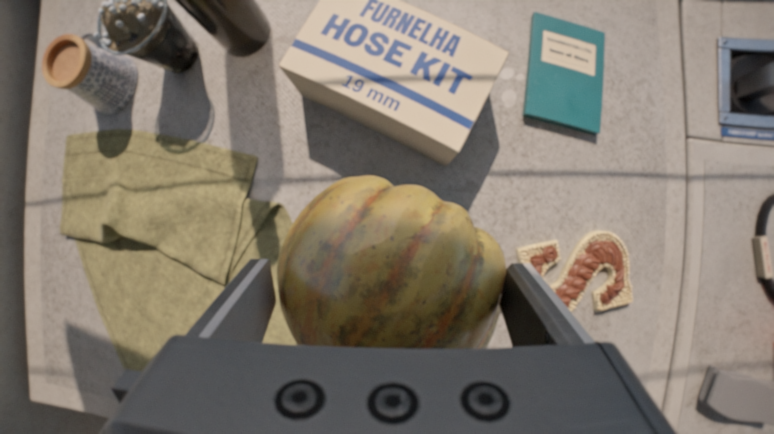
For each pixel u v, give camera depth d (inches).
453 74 12.70
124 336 17.44
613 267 15.54
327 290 4.29
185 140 16.92
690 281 15.76
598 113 15.32
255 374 2.26
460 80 12.69
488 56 12.60
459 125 12.74
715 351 15.68
